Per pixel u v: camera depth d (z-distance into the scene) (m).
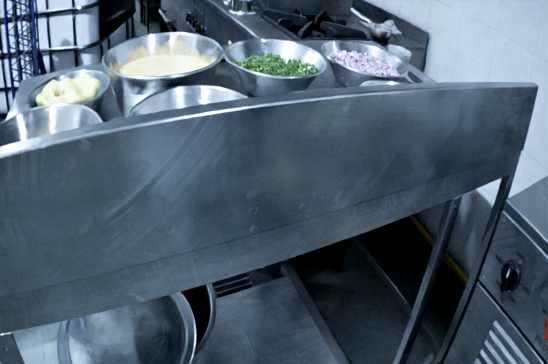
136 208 0.427
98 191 0.396
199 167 0.444
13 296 0.393
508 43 1.220
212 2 1.843
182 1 2.487
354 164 0.557
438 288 1.728
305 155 0.508
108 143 0.380
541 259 0.554
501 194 0.929
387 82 0.841
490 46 1.308
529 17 1.100
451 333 1.158
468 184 0.759
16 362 0.429
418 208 0.694
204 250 0.503
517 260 0.609
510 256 0.625
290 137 0.485
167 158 0.420
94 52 2.293
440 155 0.653
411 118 0.575
